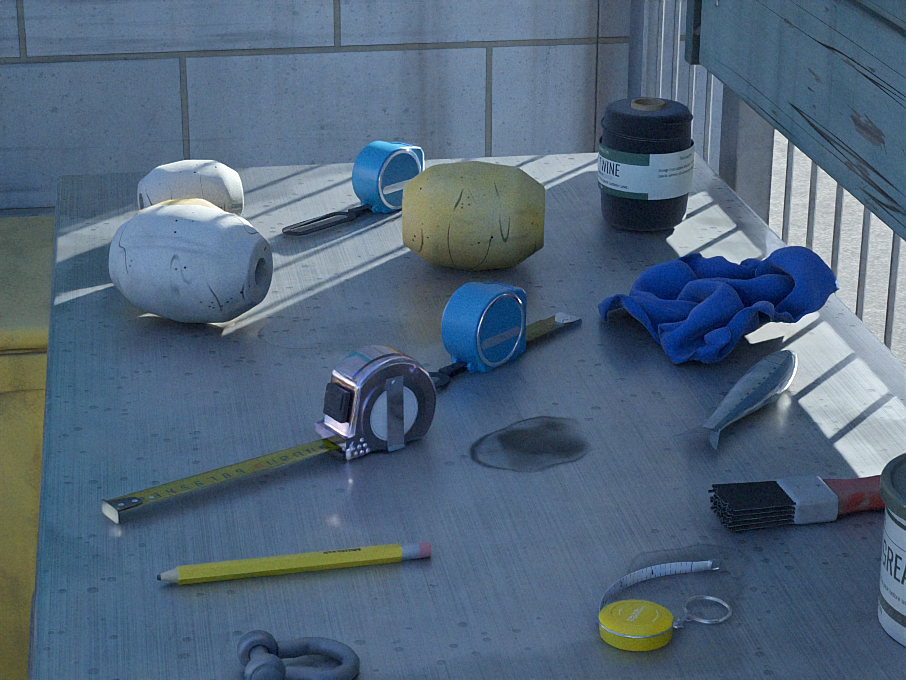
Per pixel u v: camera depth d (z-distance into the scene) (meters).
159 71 2.665
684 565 1.184
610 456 1.338
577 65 2.755
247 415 1.398
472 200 1.628
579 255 1.714
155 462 1.326
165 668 1.084
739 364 1.489
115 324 1.558
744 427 1.383
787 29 1.761
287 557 1.183
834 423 1.390
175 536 1.228
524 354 1.505
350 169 1.945
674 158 1.736
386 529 1.238
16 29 2.615
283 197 1.861
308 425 1.383
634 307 1.519
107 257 1.704
